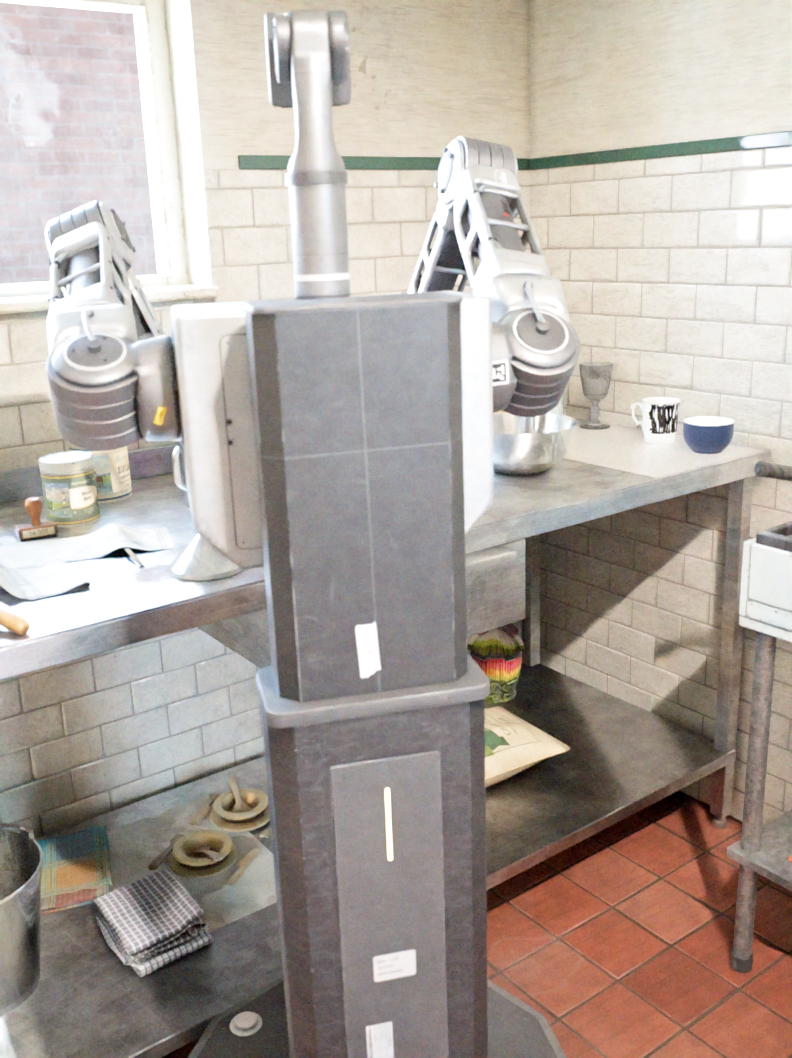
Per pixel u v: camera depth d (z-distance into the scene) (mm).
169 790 2247
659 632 2490
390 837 1052
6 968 1575
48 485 1727
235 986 1648
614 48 2261
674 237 2230
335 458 950
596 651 2681
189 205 2115
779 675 2230
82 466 1729
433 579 1006
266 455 949
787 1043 1743
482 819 1097
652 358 2344
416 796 1047
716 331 2190
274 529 968
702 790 2474
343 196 1076
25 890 1565
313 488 953
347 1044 1111
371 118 2242
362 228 2283
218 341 1011
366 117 2234
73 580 1441
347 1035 1107
